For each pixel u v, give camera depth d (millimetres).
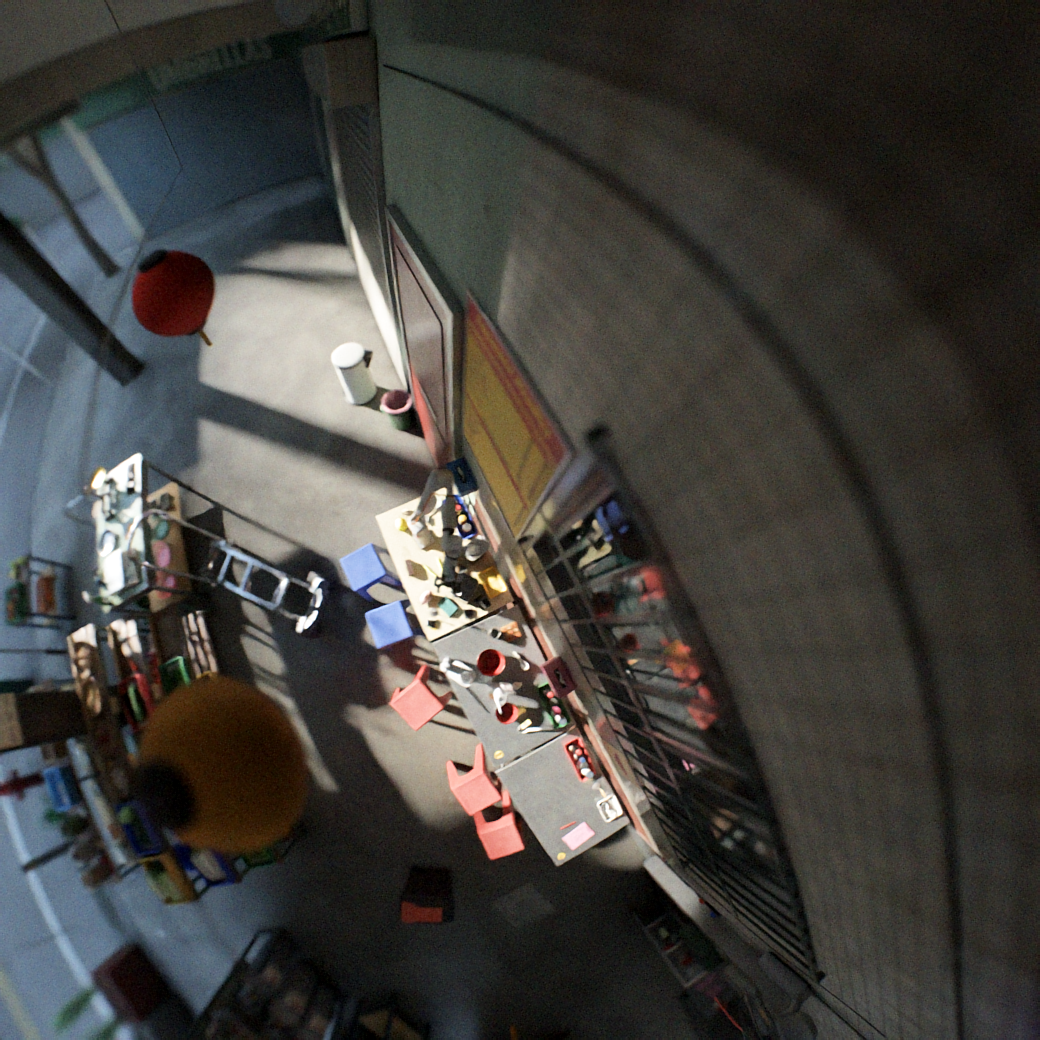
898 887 185
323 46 437
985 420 114
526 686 2023
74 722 1015
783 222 193
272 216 4040
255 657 2350
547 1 156
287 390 3085
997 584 125
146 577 1669
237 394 2976
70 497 2201
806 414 276
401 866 2029
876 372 191
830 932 306
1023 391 79
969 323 99
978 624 144
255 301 3381
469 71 353
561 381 697
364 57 542
